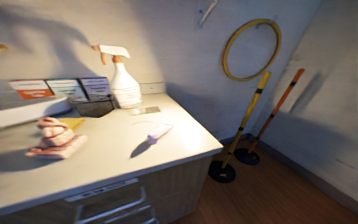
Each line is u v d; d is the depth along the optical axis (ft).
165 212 1.675
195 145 0.979
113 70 1.850
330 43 2.358
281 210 2.571
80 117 1.371
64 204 0.796
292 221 2.403
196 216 2.452
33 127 1.175
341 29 2.205
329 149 2.711
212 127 3.629
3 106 1.154
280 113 3.474
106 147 0.943
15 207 0.600
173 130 1.167
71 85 1.546
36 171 0.744
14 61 1.443
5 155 0.855
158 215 1.648
